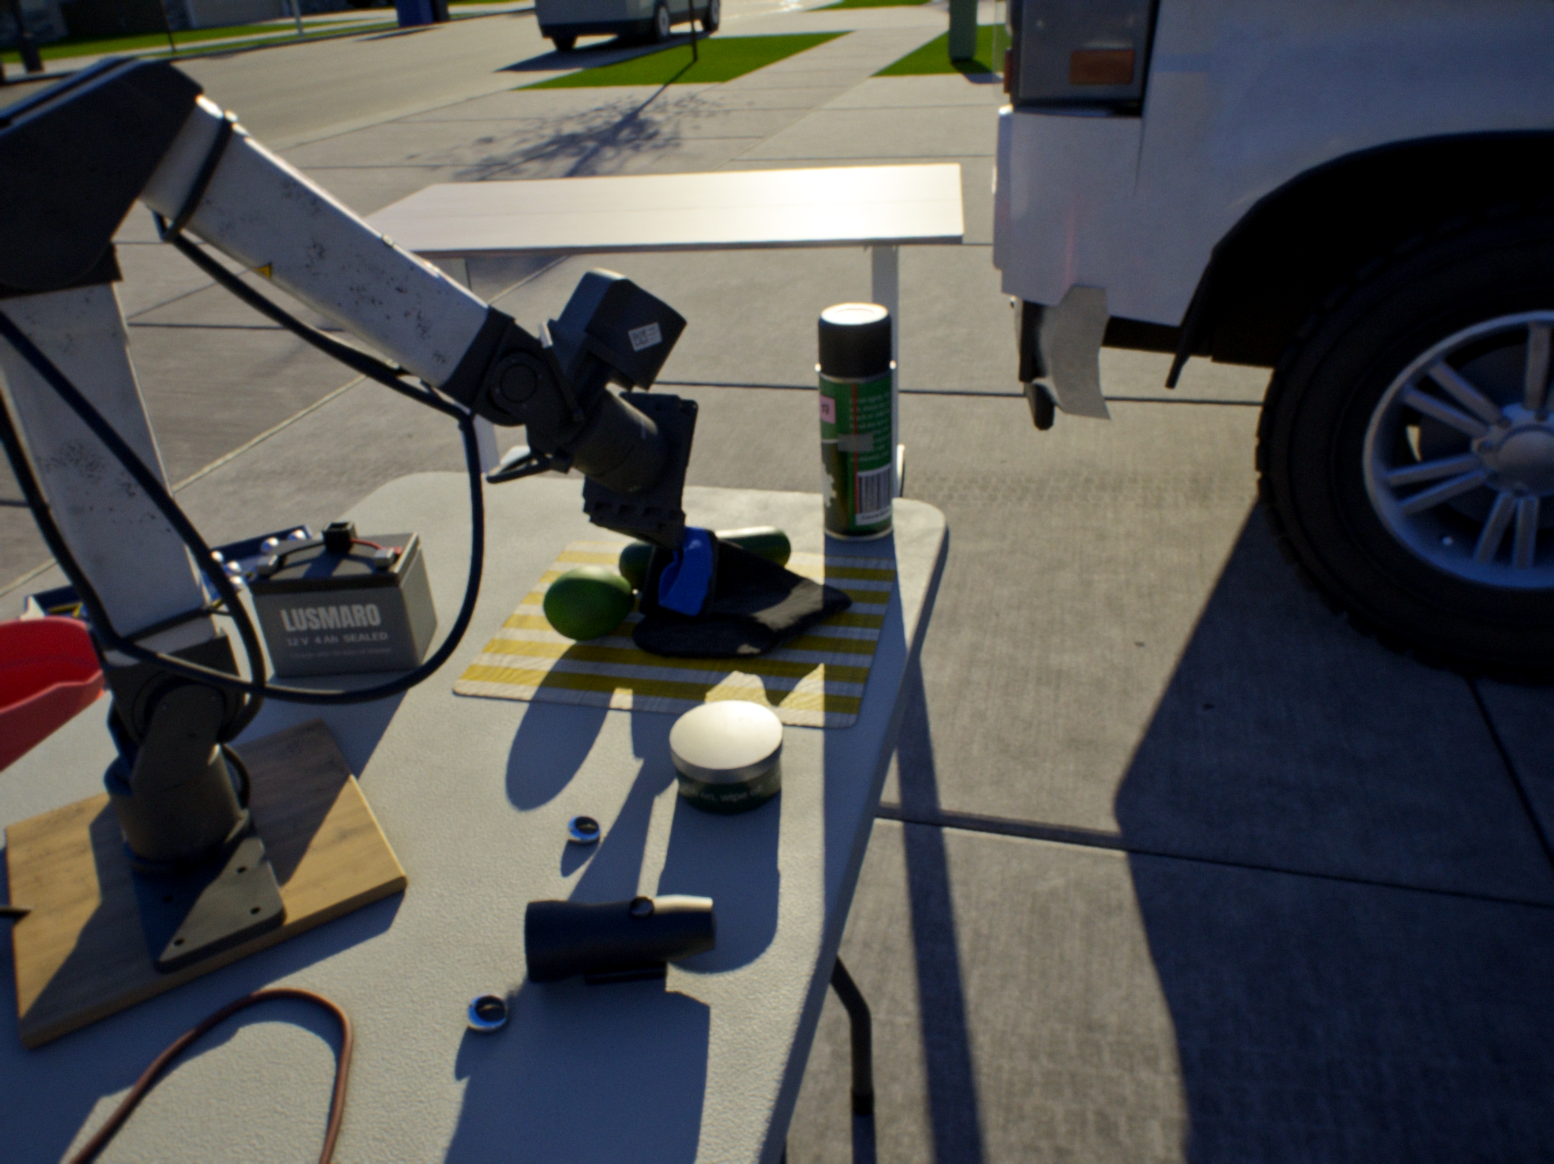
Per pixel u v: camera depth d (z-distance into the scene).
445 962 0.625
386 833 0.722
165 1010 0.607
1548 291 1.728
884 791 1.874
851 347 0.946
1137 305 2.025
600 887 0.668
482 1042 0.577
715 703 0.758
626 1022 0.582
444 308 0.642
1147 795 1.827
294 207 0.582
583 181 2.902
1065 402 2.187
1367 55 1.707
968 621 2.323
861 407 0.970
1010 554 2.563
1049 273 2.116
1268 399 2.004
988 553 2.573
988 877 1.689
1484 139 1.644
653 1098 0.543
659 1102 0.541
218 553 2.753
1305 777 1.842
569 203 2.648
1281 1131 1.309
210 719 0.636
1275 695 2.041
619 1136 0.526
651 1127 0.529
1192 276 1.938
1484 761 1.851
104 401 0.563
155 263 5.851
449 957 0.628
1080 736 1.971
